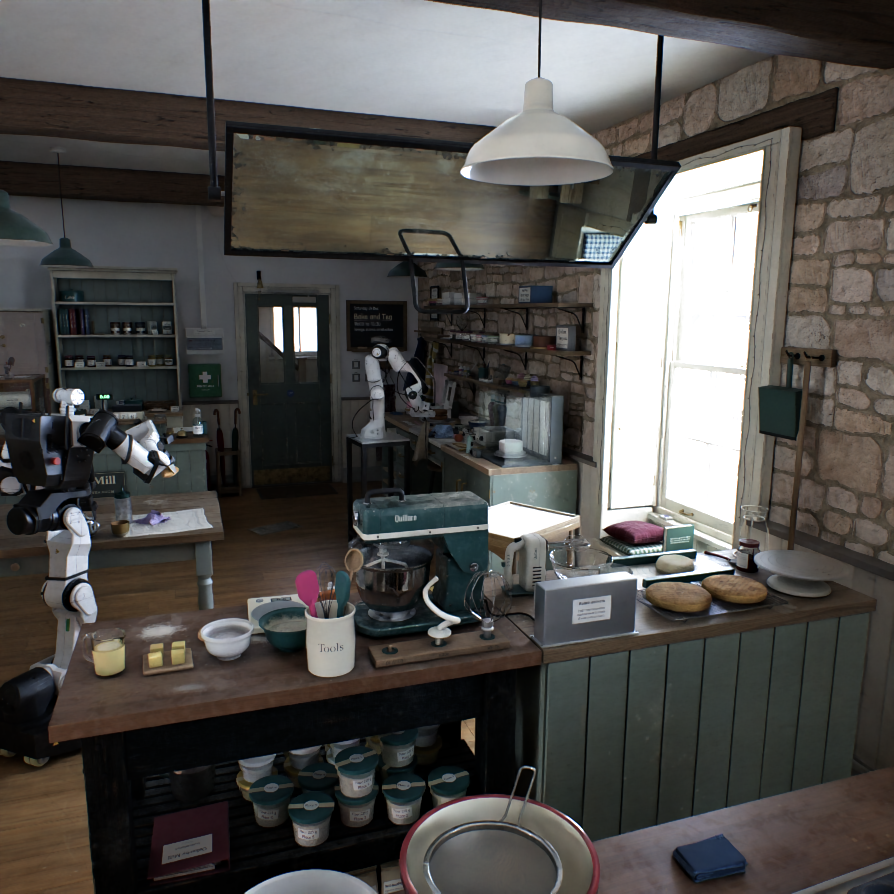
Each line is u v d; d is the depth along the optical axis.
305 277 7.785
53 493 3.080
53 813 2.782
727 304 4.152
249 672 1.882
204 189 6.143
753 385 3.315
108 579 5.211
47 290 7.024
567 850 1.111
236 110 3.987
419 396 5.588
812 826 1.333
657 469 4.691
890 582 2.728
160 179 6.021
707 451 4.286
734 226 4.080
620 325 4.425
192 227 7.345
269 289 7.674
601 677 2.107
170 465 3.543
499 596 2.407
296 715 1.871
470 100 3.932
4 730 3.050
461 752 2.389
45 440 2.986
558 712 2.078
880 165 2.739
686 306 4.480
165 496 4.279
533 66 3.385
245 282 7.597
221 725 1.811
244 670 1.893
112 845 1.752
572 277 4.957
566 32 2.974
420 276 6.244
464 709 2.029
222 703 1.750
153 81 3.662
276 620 2.068
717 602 2.375
